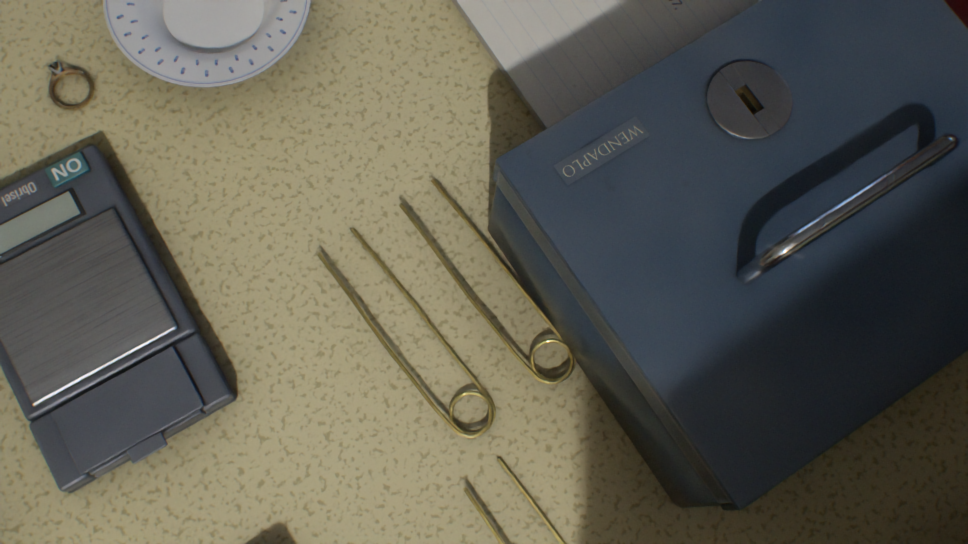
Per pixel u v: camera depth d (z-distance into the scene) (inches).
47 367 16.12
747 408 13.64
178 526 16.23
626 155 14.64
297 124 18.31
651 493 16.66
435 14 19.07
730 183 14.57
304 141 18.22
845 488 16.80
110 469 16.23
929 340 14.01
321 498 16.43
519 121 18.50
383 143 18.27
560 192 14.44
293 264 17.55
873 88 15.10
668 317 13.96
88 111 18.23
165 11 18.58
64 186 17.14
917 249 14.39
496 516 16.45
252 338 17.15
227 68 17.75
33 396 15.98
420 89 18.61
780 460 13.46
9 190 17.09
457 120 18.46
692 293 14.08
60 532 16.14
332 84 18.57
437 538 16.32
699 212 14.43
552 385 17.11
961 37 15.41
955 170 14.76
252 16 18.63
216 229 17.68
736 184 14.57
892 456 16.99
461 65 18.78
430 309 17.41
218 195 17.86
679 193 14.50
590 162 14.55
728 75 14.96
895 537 16.60
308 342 17.16
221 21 18.57
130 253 16.71
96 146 17.48
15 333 16.26
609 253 14.20
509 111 18.55
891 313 14.10
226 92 18.44
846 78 15.13
